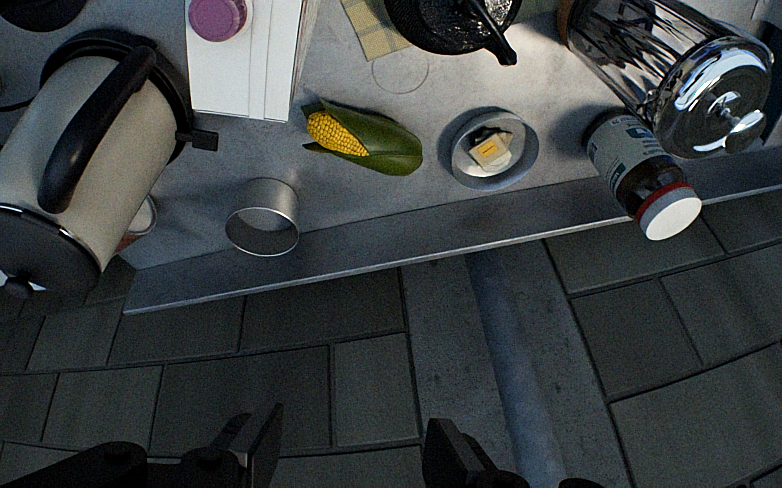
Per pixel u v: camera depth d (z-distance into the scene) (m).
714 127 0.202
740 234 0.615
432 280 0.688
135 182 0.270
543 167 0.493
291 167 0.443
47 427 0.599
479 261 0.546
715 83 0.171
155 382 0.642
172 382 0.638
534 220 0.486
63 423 0.603
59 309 0.830
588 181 0.514
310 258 0.513
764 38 0.322
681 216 0.343
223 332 0.693
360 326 0.656
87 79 0.233
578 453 0.460
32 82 0.275
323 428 0.550
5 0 0.159
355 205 0.514
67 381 0.671
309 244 0.529
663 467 0.416
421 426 0.535
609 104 0.411
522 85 0.384
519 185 0.518
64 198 0.180
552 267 0.662
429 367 0.585
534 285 0.643
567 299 0.621
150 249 0.529
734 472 0.379
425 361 0.593
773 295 0.523
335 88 0.365
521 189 0.525
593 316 0.587
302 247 0.528
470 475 0.076
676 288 0.583
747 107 0.188
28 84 0.275
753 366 0.461
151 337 0.713
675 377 0.495
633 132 0.380
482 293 0.518
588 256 0.658
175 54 0.301
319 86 0.360
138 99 0.269
